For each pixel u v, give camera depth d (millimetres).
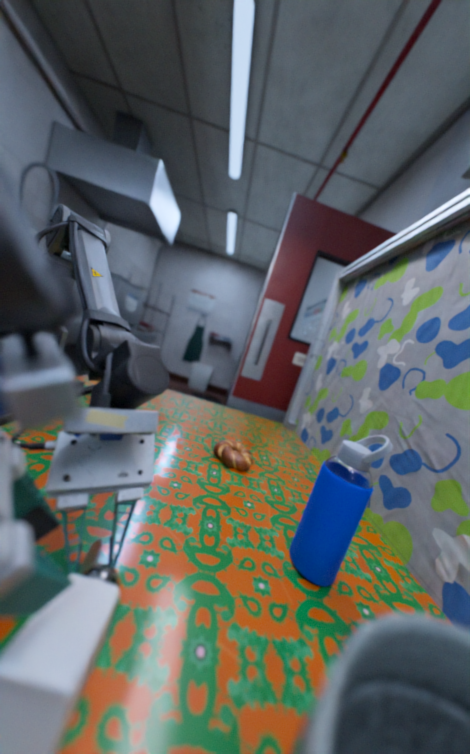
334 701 80
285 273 1358
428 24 1099
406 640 115
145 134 2219
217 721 176
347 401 721
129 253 3641
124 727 161
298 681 213
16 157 1693
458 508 356
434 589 355
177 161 2508
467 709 117
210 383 5154
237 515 400
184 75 1643
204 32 1383
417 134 1558
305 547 321
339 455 322
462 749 116
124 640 203
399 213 1721
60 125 1883
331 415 786
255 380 1447
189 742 163
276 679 209
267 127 1830
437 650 117
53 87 1797
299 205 1305
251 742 171
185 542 317
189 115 1932
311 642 247
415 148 1647
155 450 523
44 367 105
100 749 150
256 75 1513
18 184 1761
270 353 1427
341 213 1327
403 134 1584
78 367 2286
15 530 120
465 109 1352
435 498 392
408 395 507
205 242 4364
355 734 115
